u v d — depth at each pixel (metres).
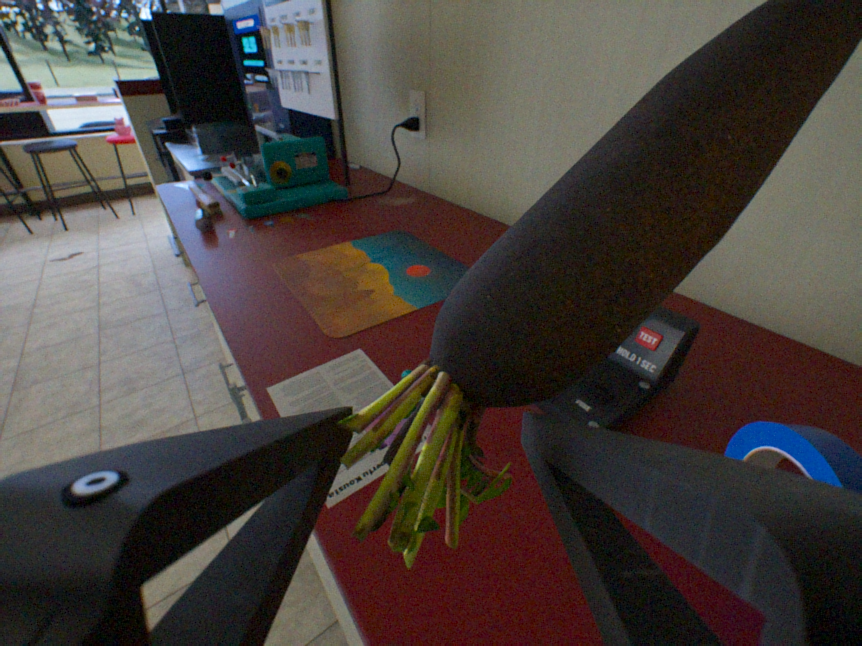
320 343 0.531
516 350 0.087
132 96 2.142
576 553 0.080
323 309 0.600
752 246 0.536
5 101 3.115
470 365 0.092
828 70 0.095
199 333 2.045
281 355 0.510
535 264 0.089
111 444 1.461
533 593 0.282
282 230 0.879
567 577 0.291
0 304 2.306
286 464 0.074
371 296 0.631
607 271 0.085
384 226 0.894
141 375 1.778
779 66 0.091
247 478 0.060
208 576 0.070
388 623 0.268
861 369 0.478
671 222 0.086
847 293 0.474
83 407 1.617
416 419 0.093
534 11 0.683
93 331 2.069
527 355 0.087
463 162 0.956
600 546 0.076
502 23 0.743
